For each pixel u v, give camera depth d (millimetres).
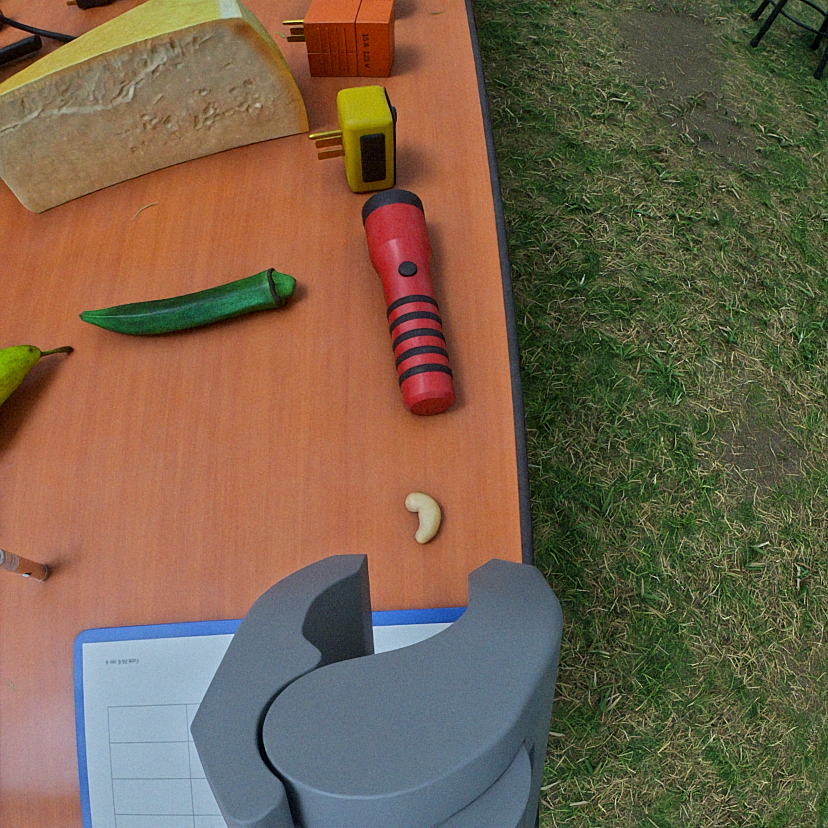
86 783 308
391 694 125
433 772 106
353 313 327
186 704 310
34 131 261
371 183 322
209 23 227
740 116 1149
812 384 1097
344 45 309
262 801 102
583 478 1078
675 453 1083
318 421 323
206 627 313
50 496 320
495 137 1127
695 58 1164
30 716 313
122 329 312
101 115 270
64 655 315
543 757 165
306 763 109
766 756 1052
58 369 325
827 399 1096
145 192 333
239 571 318
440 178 334
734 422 1089
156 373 324
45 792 310
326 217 331
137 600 317
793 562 1073
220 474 321
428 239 303
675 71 1157
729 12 1190
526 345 1093
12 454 321
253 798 102
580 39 1160
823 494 1083
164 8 227
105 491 320
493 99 1137
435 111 338
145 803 307
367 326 327
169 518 319
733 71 1164
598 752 1050
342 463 322
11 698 313
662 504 1077
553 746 1051
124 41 224
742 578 1070
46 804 310
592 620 1063
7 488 320
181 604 317
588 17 1169
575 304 1100
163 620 316
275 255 330
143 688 310
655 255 1100
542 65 1148
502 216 335
